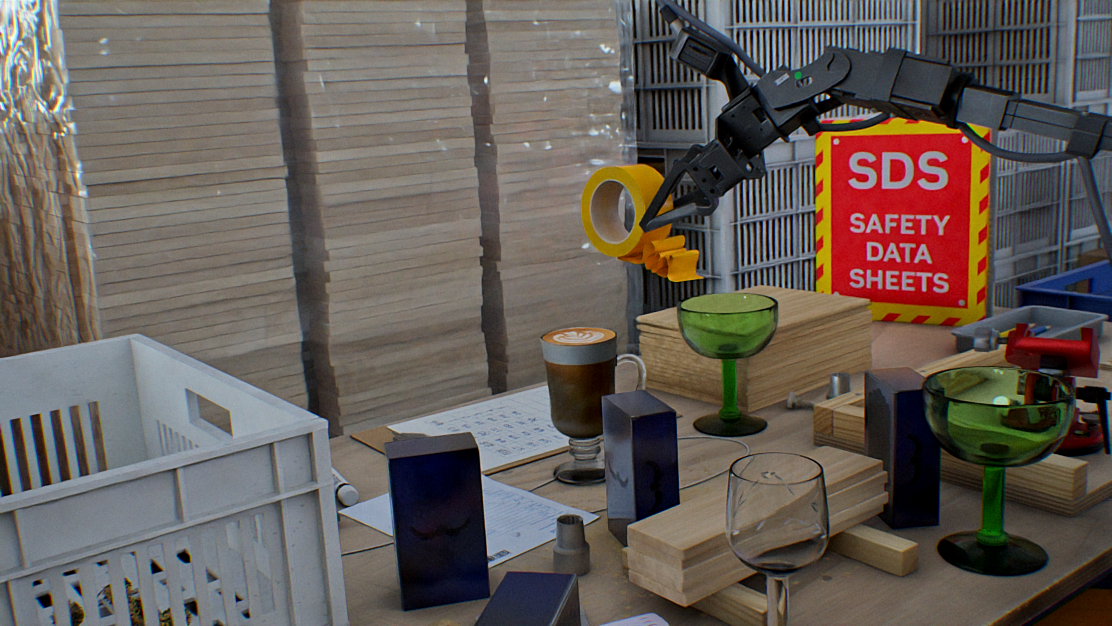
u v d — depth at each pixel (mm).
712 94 1958
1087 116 800
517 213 1714
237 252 1443
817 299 1427
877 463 908
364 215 1552
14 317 1798
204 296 1422
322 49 1478
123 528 695
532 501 1042
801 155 2097
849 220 1678
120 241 1348
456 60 1608
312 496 776
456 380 1692
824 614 799
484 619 562
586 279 1829
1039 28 2707
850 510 886
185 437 990
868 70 884
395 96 1552
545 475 1111
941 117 861
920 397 911
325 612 795
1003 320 1547
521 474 1118
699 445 1173
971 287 1596
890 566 855
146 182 1361
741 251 2050
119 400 1076
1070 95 2673
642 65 2079
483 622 559
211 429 948
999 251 2581
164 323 1398
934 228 1608
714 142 992
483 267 1748
